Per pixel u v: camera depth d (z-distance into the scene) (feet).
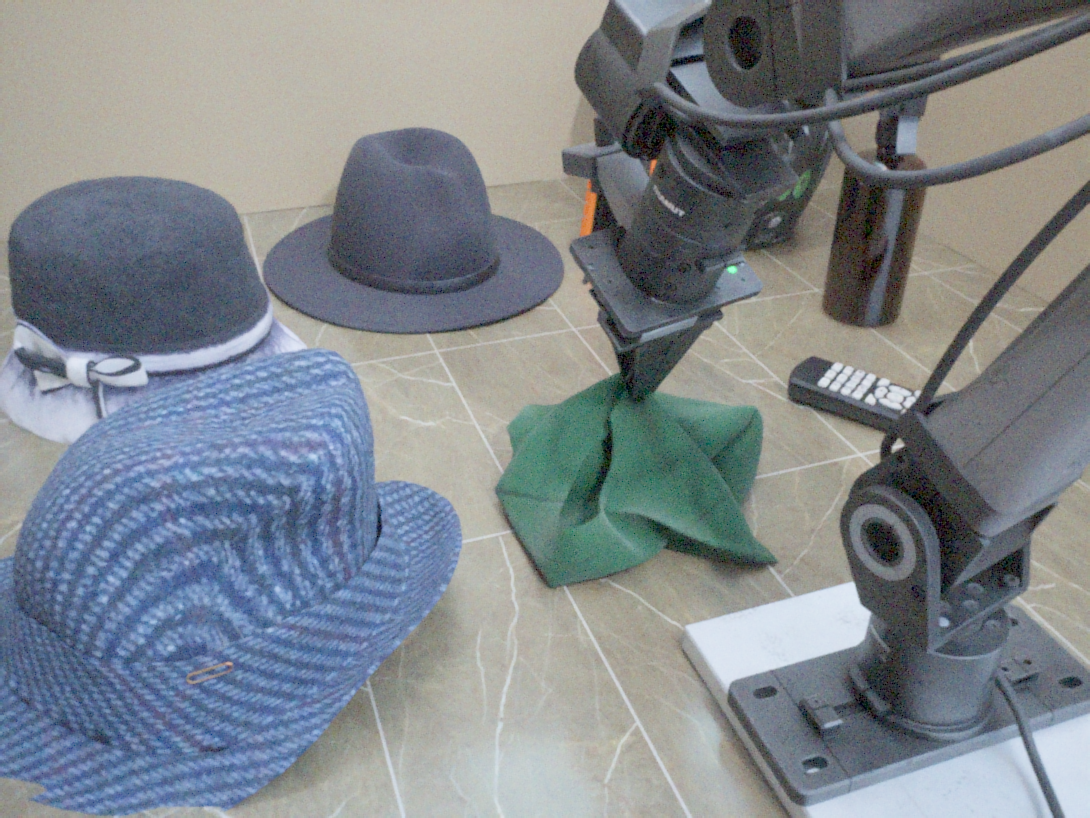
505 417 2.580
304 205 3.872
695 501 2.101
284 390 1.771
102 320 2.358
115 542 1.559
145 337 2.388
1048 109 3.052
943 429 1.371
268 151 3.721
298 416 1.618
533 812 1.579
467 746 1.688
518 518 2.154
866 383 2.589
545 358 2.852
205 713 1.601
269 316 2.644
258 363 1.813
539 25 3.827
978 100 3.317
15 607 1.734
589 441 2.194
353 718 1.737
